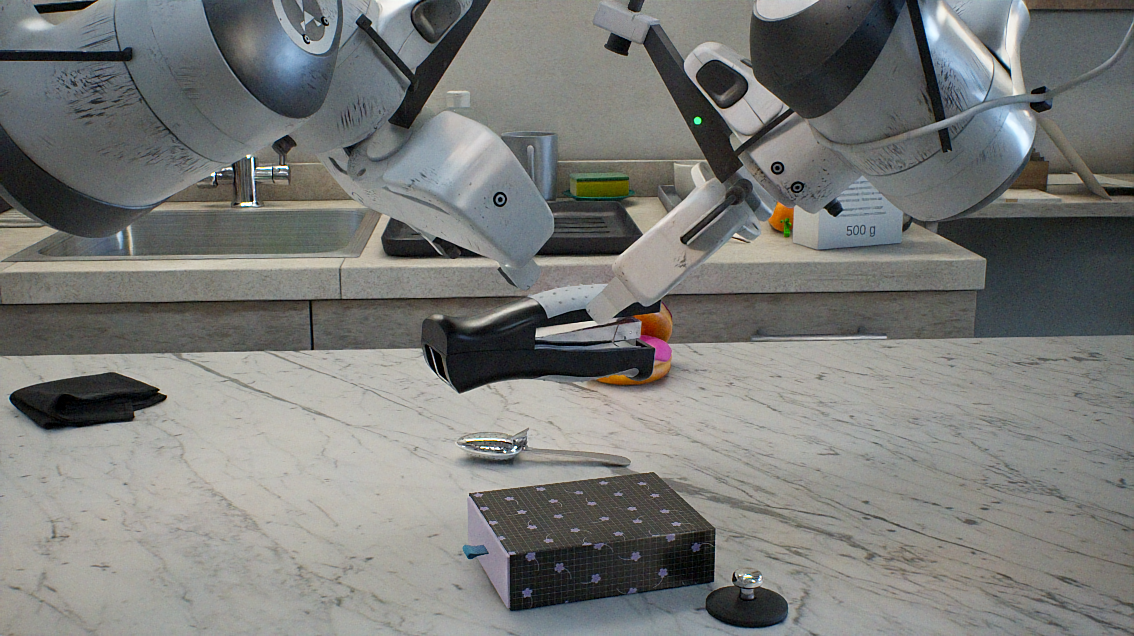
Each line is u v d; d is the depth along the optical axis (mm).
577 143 2103
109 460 1125
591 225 1813
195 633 812
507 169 696
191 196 2067
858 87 664
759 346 1504
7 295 1523
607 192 2014
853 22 642
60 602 854
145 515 1002
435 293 1555
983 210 1842
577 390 1331
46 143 592
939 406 1275
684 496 1040
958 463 1115
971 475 1086
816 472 1094
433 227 770
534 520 886
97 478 1081
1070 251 2199
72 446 1161
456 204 685
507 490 942
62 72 585
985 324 2219
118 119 581
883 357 1456
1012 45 733
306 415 1249
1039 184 1957
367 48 685
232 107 576
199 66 564
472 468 1104
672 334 1606
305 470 1100
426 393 1321
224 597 861
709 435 1189
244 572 900
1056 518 994
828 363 1431
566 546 843
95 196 611
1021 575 893
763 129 790
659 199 2073
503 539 854
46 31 611
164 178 609
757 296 1602
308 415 1249
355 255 1603
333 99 685
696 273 1570
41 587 877
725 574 896
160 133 584
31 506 1020
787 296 1604
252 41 566
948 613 837
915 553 930
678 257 770
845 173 801
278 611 841
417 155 713
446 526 980
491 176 692
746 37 2080
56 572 900
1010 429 1205
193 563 915
